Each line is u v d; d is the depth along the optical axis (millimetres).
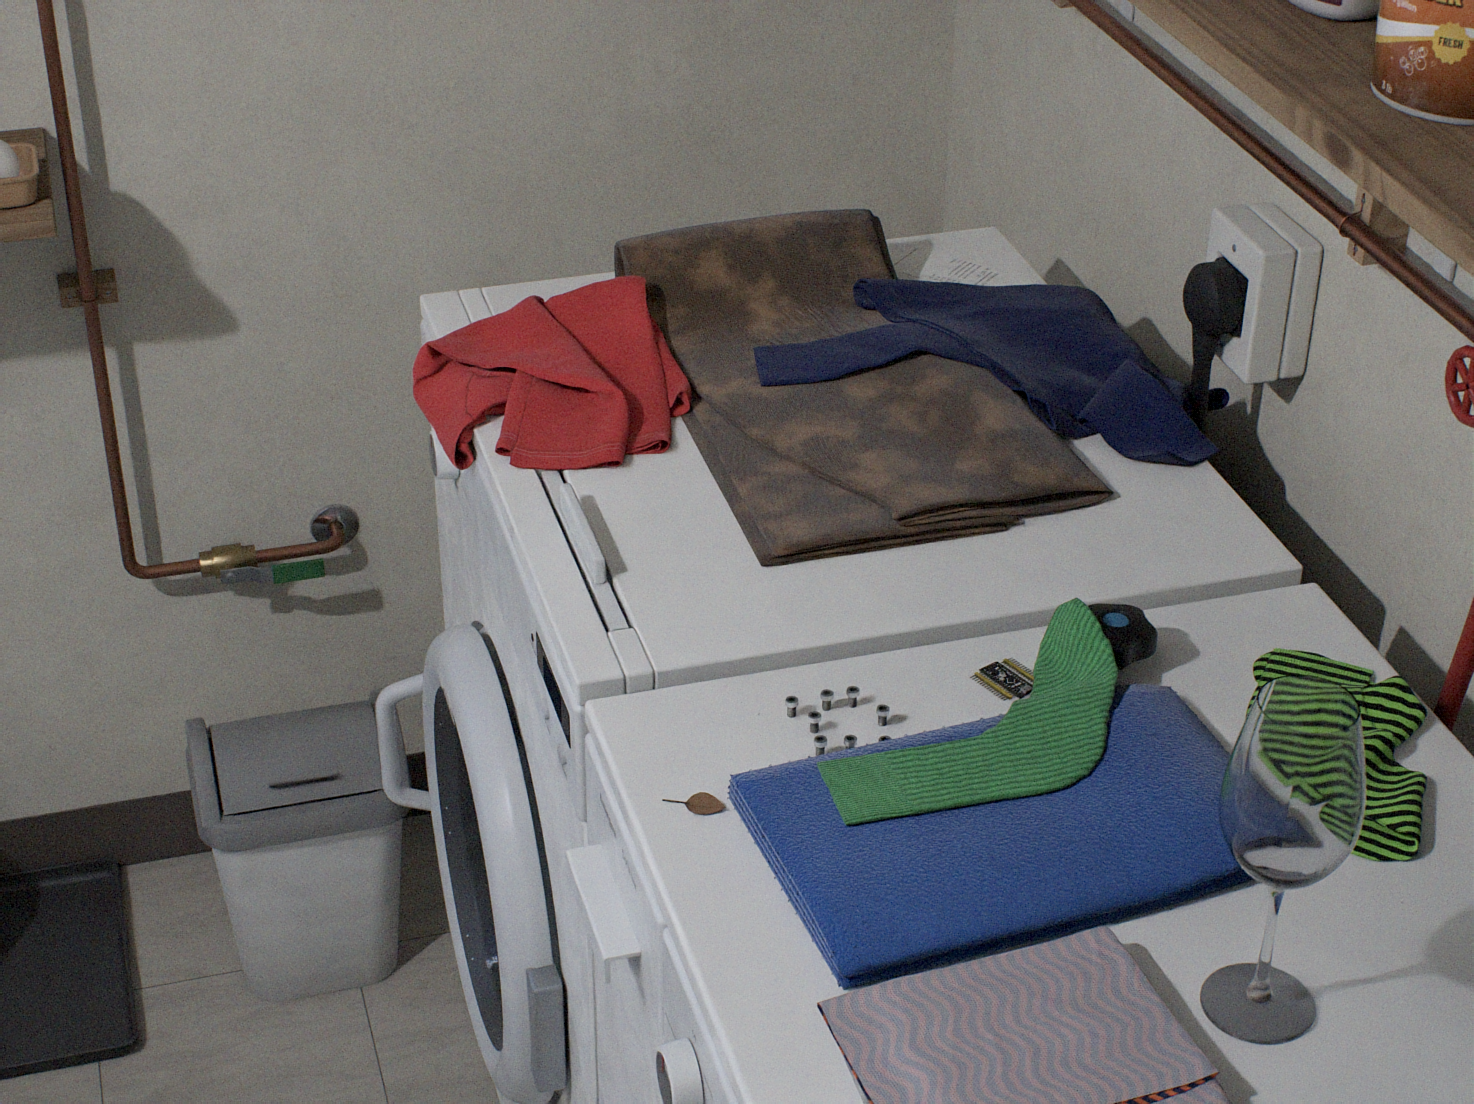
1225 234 2024
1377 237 1812
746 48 2665
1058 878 1534
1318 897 1550
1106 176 2382
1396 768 1661
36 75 2460
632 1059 1760
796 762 1633
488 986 2332
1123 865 1546
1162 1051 1402
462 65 2583
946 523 1911
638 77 2647
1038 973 1457
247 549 2768
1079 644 1736
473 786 2060
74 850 2973
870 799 1591
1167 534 1922
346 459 2795
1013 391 2073
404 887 2976
